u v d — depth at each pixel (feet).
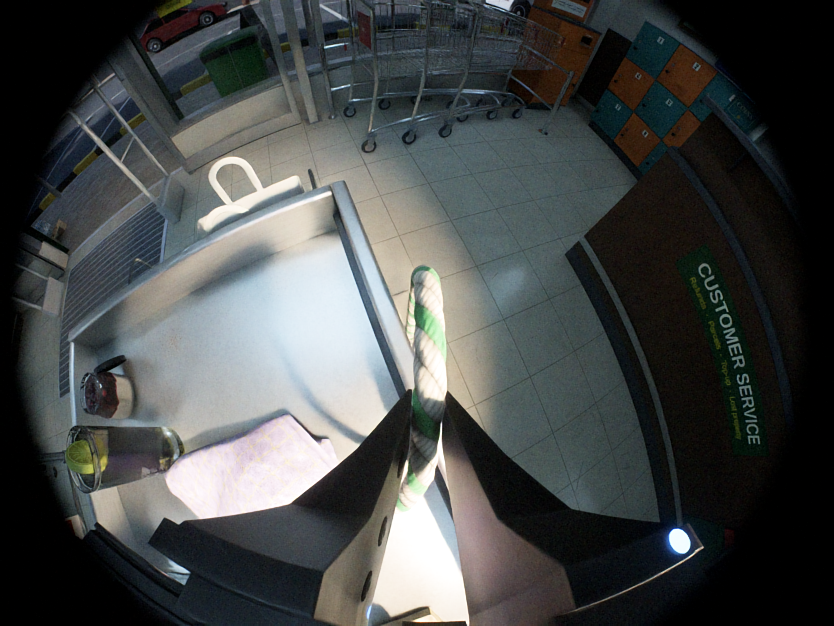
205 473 0.729
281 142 4.967
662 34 2.113
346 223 0.920
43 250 2.810
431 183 4.658
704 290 1.920
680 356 2.469
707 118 1.110
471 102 5.778
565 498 3.102
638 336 3.204
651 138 4.247
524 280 4.139
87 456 0.359
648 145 4.452
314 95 4.740
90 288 3.618
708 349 1.990
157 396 0.892
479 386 3.602
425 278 0.341
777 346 1.021
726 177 1.226
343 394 0.976
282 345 1.017
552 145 5.418
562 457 3.310
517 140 5.326
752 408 1.325
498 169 4.912
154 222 4.216
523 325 3.905
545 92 5.245
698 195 1.617
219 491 0.709
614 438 3.395
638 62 3.177
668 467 2.746
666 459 2.804
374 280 0.855
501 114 5.681
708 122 1.124
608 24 3.522
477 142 5.163
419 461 0.285
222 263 1.017
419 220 4.373
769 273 1.058
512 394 3.584
